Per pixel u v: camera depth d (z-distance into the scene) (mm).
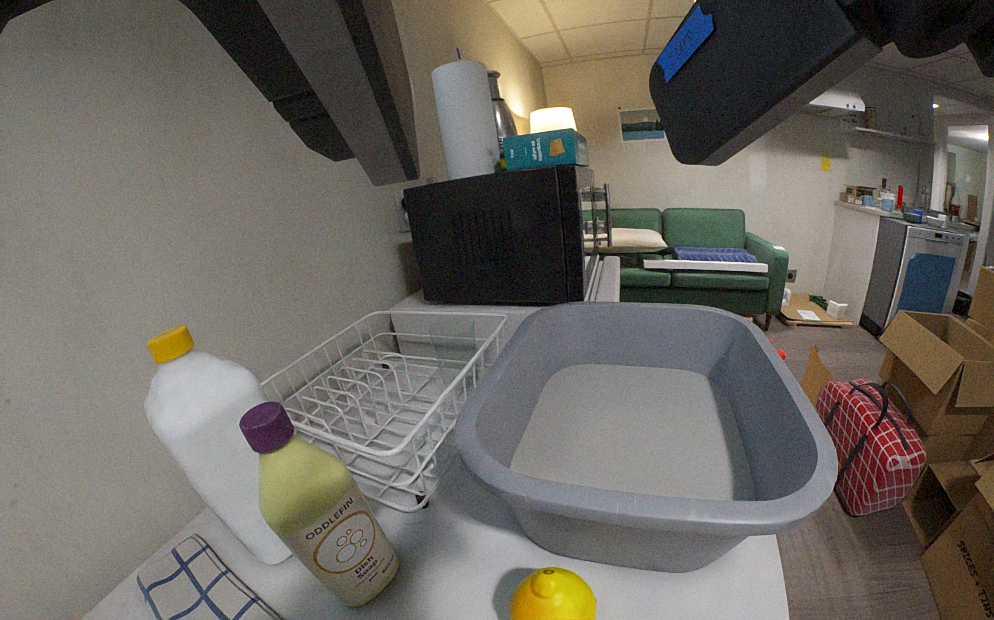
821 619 396
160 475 342
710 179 2208
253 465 268
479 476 219
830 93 1187
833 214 1763
